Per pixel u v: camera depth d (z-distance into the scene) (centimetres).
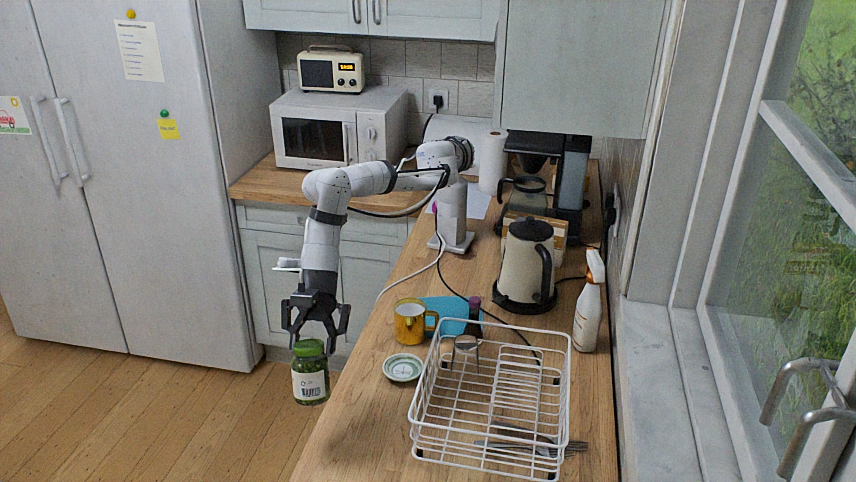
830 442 67.7
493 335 160.2
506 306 168.8
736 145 120.1
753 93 114.0
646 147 133.0
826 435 67.6
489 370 148.6
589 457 126.1
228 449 243.5
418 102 270.6
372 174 129.5
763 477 92.7
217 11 217.8
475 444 126.6
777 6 106.2
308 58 245.6
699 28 114.9
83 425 254.0
